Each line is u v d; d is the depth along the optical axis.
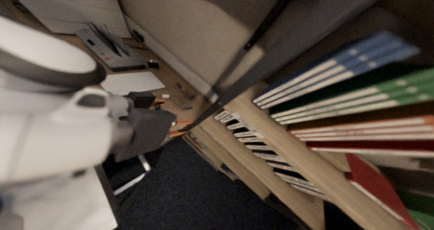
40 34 0.116
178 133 0.248
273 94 0.196
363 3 0.056
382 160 0.310
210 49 0.450
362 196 0.204
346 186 0.202
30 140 0.067
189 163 1.138
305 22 0.073
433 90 0.094
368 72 0.145
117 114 0.238
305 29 0.075
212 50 0.447
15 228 0.245
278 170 0.401
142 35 0.691
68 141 0.080
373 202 0.206
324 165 0.214
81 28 0.594
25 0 0.433
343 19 0.063
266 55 0.102
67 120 0.086
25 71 0.108
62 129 0.081
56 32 0.555
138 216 0.783
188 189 1.000
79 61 0.136
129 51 0.600
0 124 0.064
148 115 0.143
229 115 0.373
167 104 0.583
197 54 0.521
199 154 1.239
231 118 0.378
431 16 0.130
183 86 0.723
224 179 1.186
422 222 0.217
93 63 0.152
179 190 0.969
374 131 0.137
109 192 0.357
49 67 0.116
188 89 0.725
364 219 0.170
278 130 0.222
